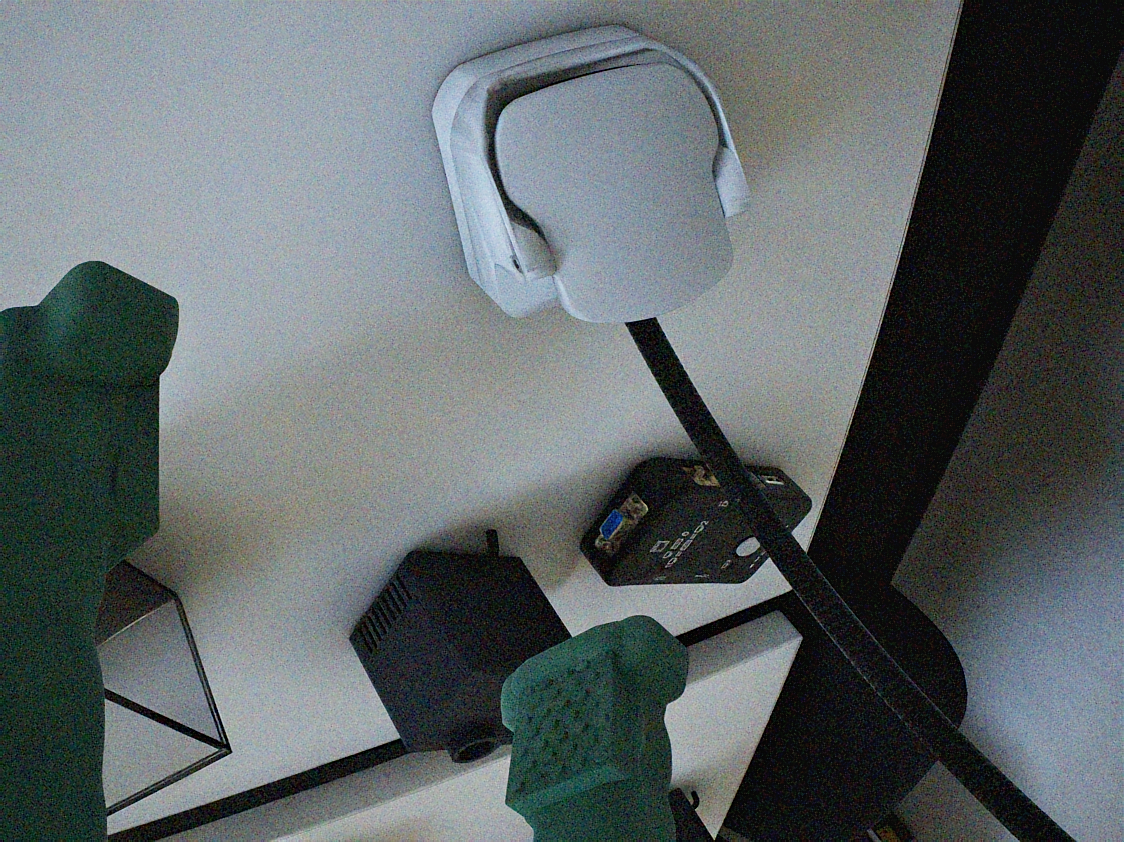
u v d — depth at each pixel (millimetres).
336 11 200
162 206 223
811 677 637
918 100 280
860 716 620
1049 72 1216
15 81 186
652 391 346
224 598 348
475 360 303
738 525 392
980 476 1829
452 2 207
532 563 405
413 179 243
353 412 301
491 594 358
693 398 250
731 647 522
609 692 155
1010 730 2002
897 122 285
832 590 229
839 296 343
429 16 208
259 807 486
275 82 209
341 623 387
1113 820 1749
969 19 1094
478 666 323
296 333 269
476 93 210
